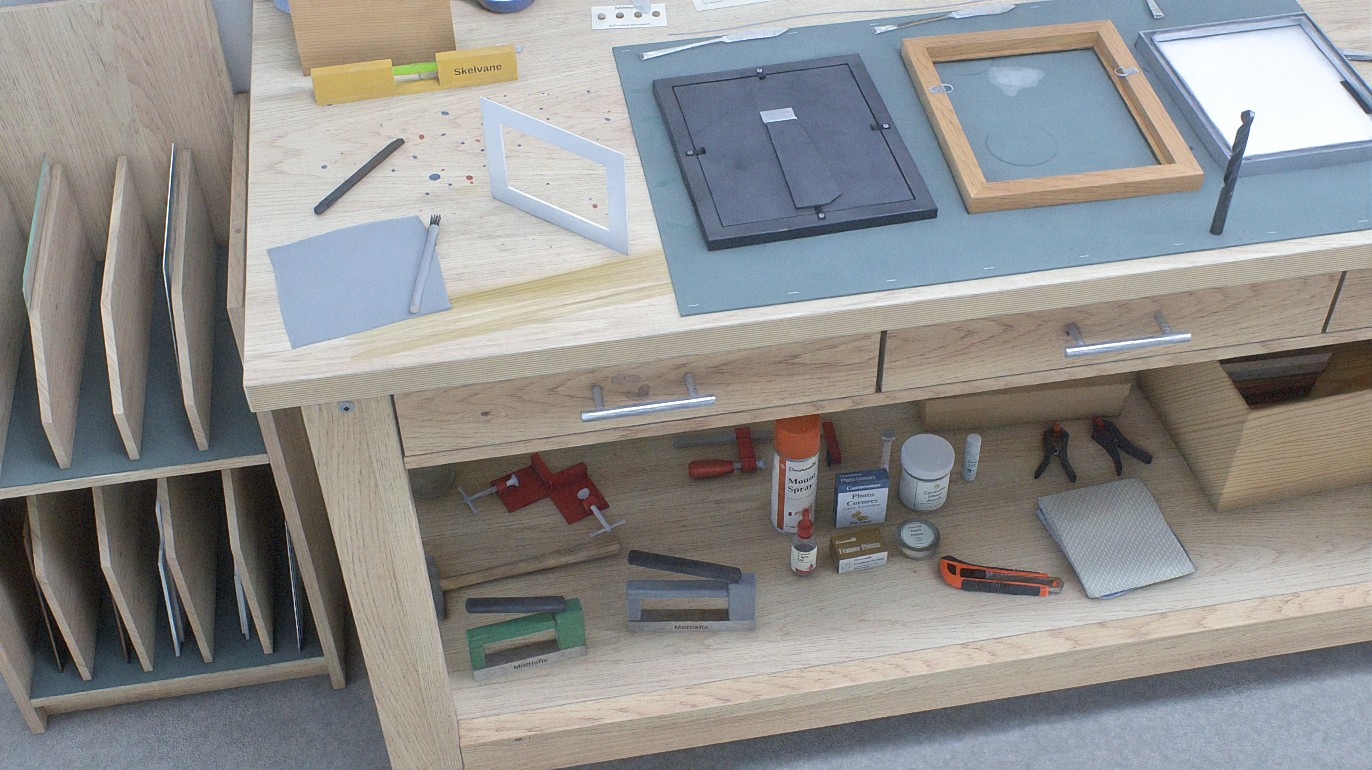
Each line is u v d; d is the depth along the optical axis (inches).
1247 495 91.83
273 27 78.28
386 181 69.69
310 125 72.62
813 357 67.47
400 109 73.41
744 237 65.86
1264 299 69.79
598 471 95.09
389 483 68.24
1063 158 70.13
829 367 68.03
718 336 63.50
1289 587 88.55
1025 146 70.76
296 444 86.11
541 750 83.63
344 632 96.87
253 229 67.50
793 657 85.64
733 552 90.69
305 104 73.76
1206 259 65.52
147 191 88.08
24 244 88.77
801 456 87.10
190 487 91.61
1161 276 65.46
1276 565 89.64
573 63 75.85
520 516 92.72
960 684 86.16
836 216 66.59
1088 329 69.17
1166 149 69.28
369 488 68.24
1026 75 74.56
